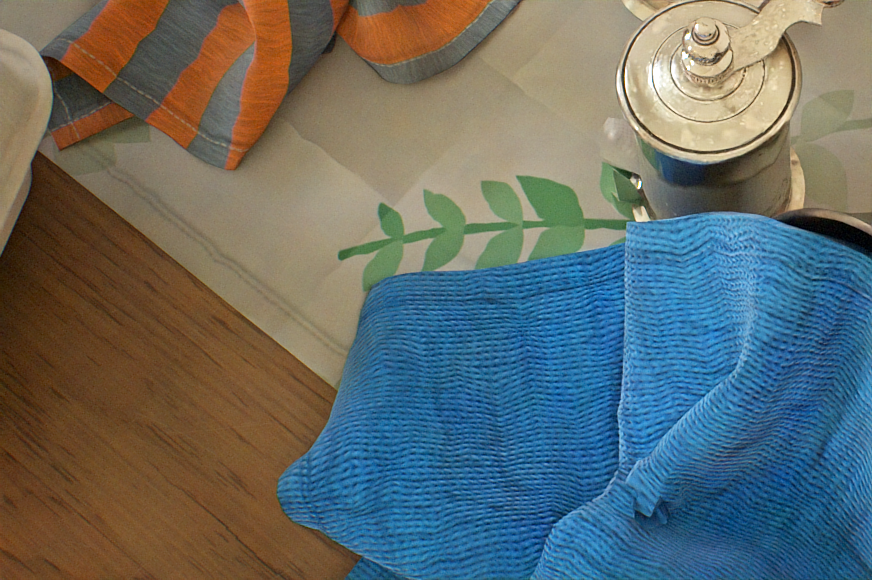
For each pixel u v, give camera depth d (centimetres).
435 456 69.9
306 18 75.9
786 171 72.7
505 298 73.9
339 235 75.4
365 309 73.2
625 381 70.8
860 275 66.3
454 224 75.5
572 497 70.8
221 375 73.5
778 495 69.4
